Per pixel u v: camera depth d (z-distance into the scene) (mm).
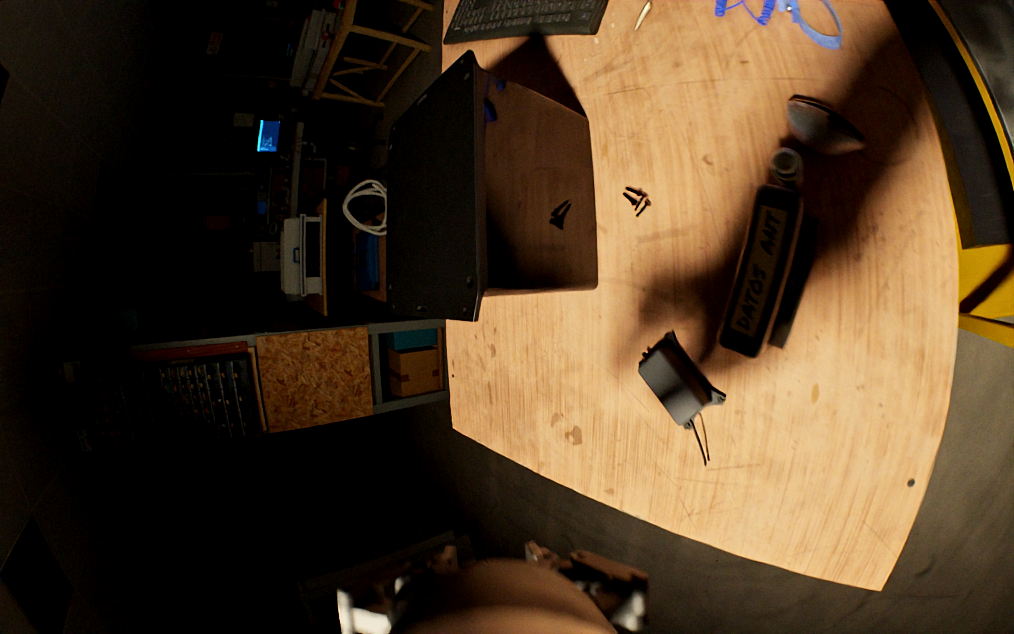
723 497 285
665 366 307
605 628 58
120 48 1271
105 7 749
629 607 108
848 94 157
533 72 447
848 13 125
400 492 3600
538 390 498
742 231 264
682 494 323
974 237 223
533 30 409
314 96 2726
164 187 3668
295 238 1880
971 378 331
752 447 264
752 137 240
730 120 253
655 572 1165
